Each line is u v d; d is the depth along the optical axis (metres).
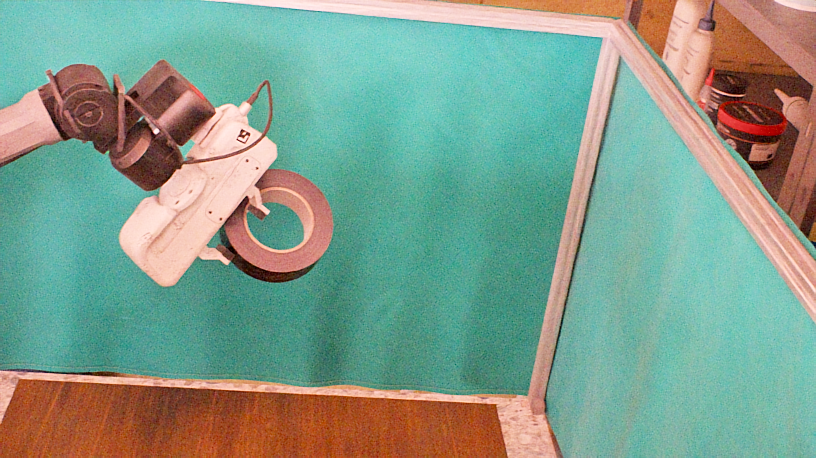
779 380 0.874
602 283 1.385
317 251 1.247
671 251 1.145
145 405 1.508
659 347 1.143
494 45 1.361
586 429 1.402
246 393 1.559
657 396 1.149
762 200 0.904
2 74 1.335
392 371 1.594
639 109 1.280
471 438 1.528
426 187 1.449
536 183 1.459
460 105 1.396
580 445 1.426
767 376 0.899
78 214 1.435
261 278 1.247
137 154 1.091
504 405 1.610
